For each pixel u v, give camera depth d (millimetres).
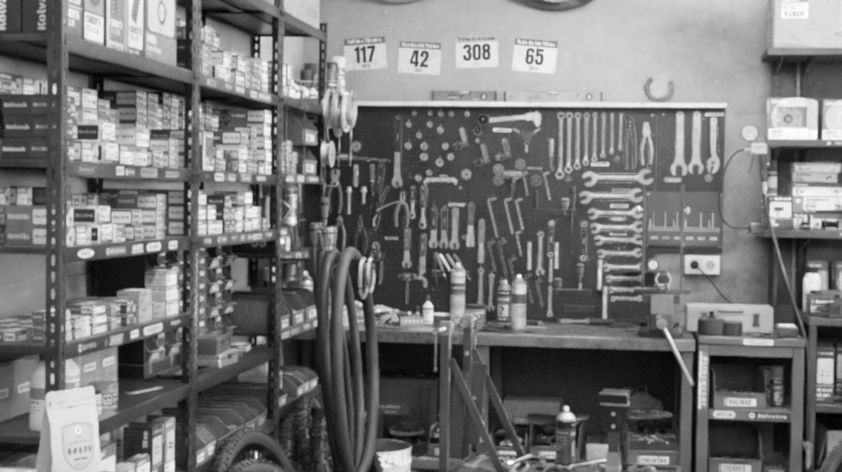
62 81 3097
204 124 4744
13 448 3418
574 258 6454
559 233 6461
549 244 6454
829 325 5792
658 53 6390
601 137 6420
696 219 6363
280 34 4960
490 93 6457
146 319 3746
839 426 6221
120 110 4082
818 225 6053
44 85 3421
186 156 4039
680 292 5753
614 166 6415
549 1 6410
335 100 5610
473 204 6517
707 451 6172
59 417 2817
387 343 6596
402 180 6564
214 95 4937
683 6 6367
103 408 3538
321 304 4777
